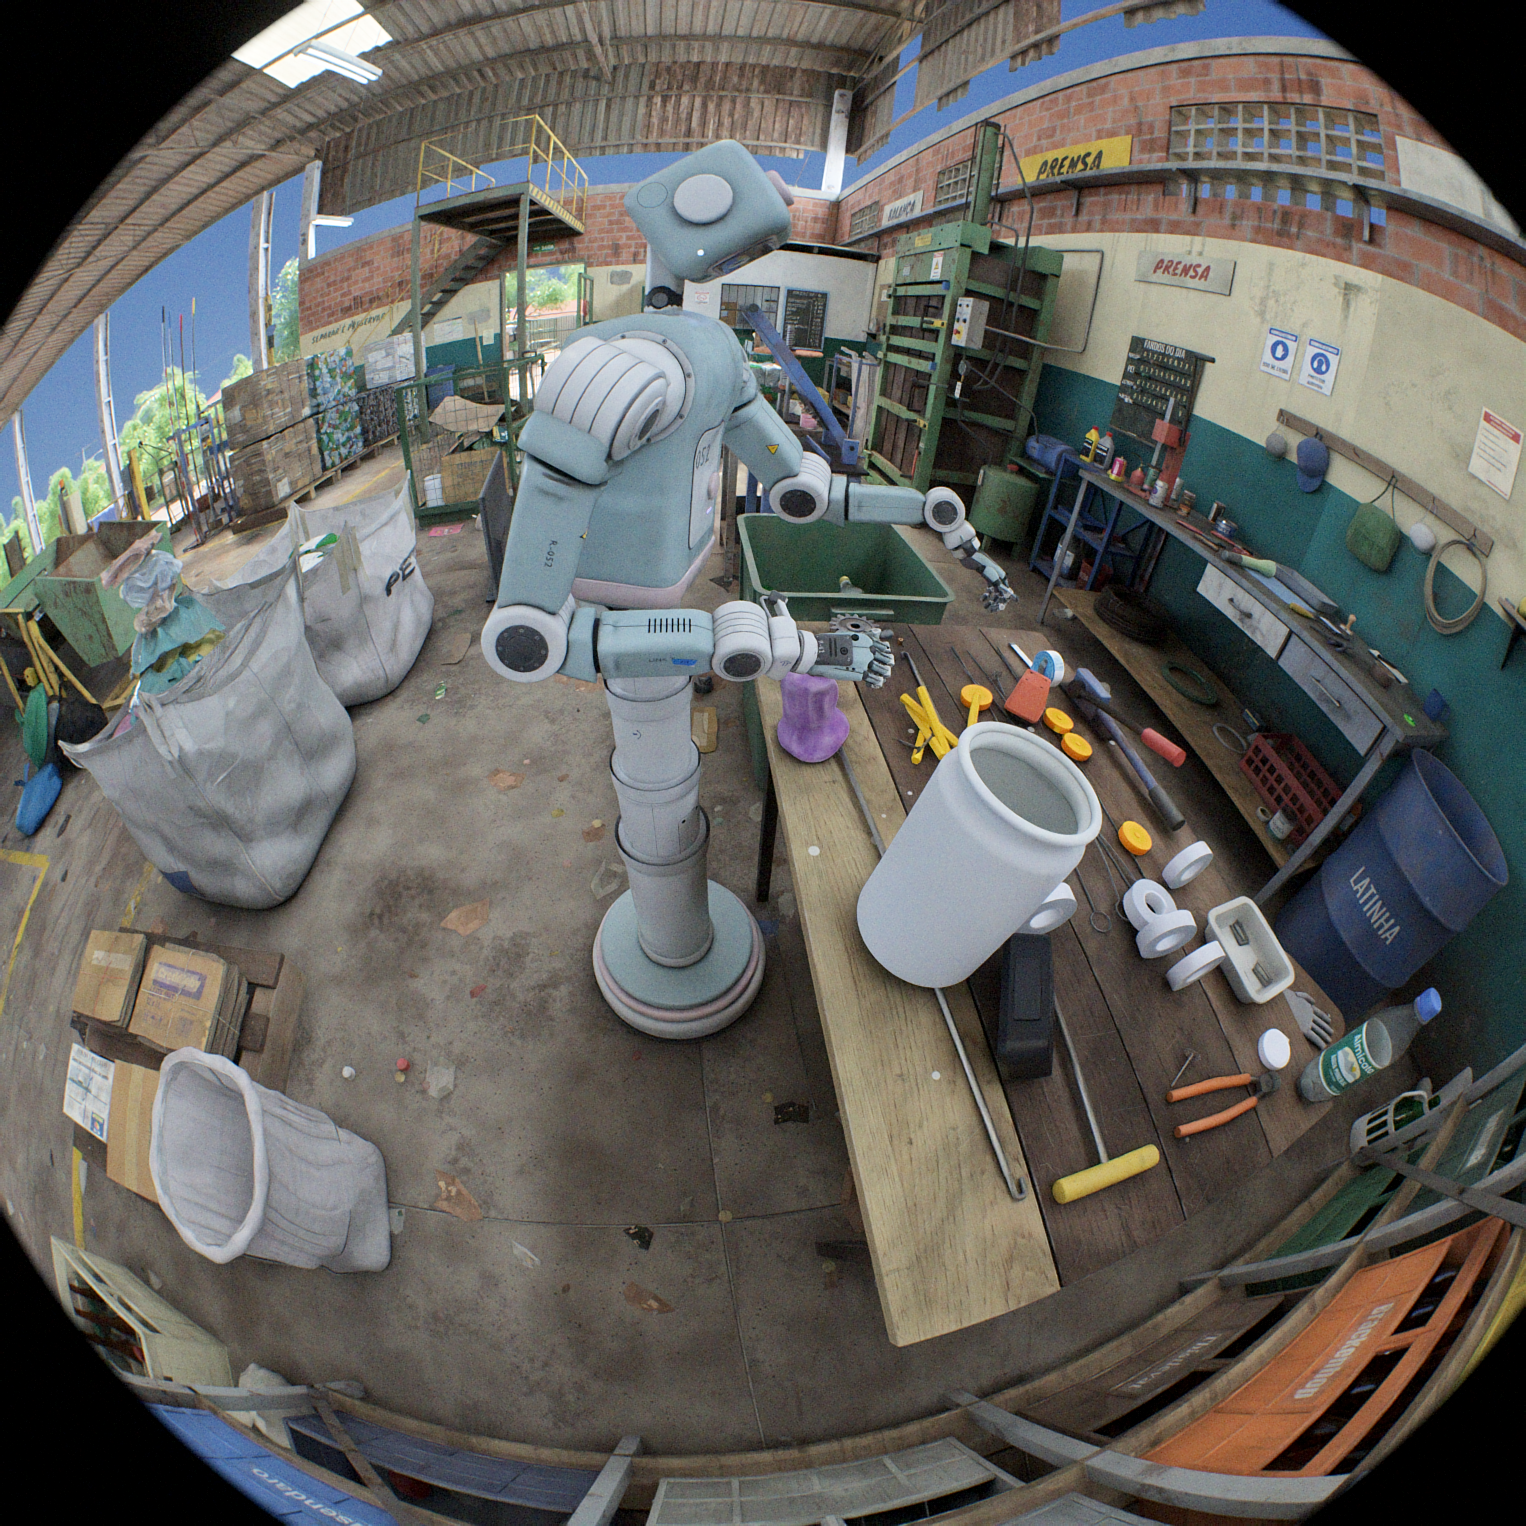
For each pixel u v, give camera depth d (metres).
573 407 0.328
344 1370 0.389
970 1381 0.617
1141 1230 0.329
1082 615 2.447
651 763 0.762
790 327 2.079
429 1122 0.910
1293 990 0.824
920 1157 0.397
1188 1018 0.491
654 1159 0.959
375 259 5.379
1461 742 0.974
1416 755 1.007
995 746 0.461
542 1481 0.283
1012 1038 0.414
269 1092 0.561
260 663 1.037
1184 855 0.585
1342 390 1.146
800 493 0.705
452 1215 0.777
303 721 1.206
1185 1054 0.459
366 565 1.571
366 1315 0.527
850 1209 0.916
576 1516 0.185
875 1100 0.434
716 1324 0.715
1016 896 0.400
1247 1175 0.348
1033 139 2.183
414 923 1.256
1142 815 0.717
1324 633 1.237
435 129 3.766
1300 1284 0.438
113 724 0.806
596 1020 1.166
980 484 3.172
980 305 2.391
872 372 4.343
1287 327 1.271
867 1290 0.788
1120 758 0.805
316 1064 0.916
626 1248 0.811
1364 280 0.726
